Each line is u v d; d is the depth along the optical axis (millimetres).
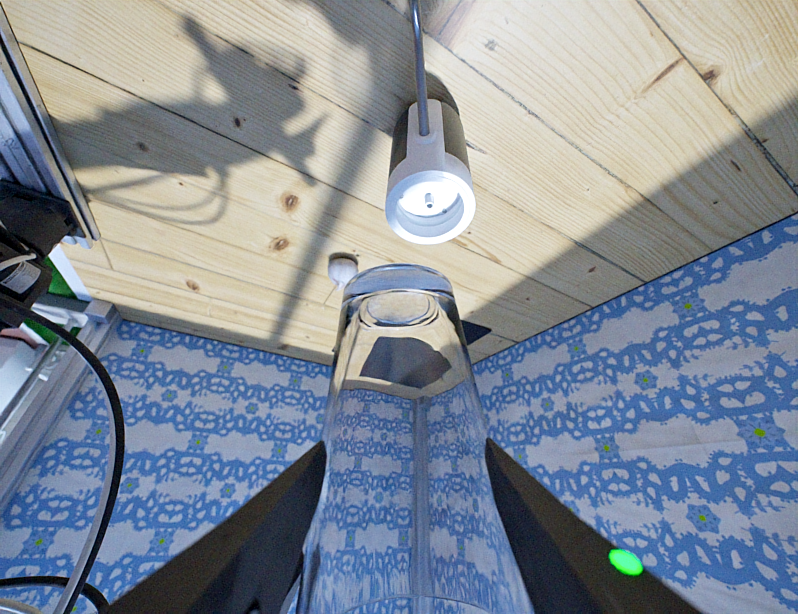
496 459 94
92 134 336
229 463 683
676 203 376
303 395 828
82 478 567
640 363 481
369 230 438
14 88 277
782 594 309
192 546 67
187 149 345
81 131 333
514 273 504
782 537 319
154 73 283
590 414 526
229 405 734
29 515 518
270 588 77
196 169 367
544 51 256
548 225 414
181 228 452
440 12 239
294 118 311
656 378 457
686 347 435
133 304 650
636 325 502
